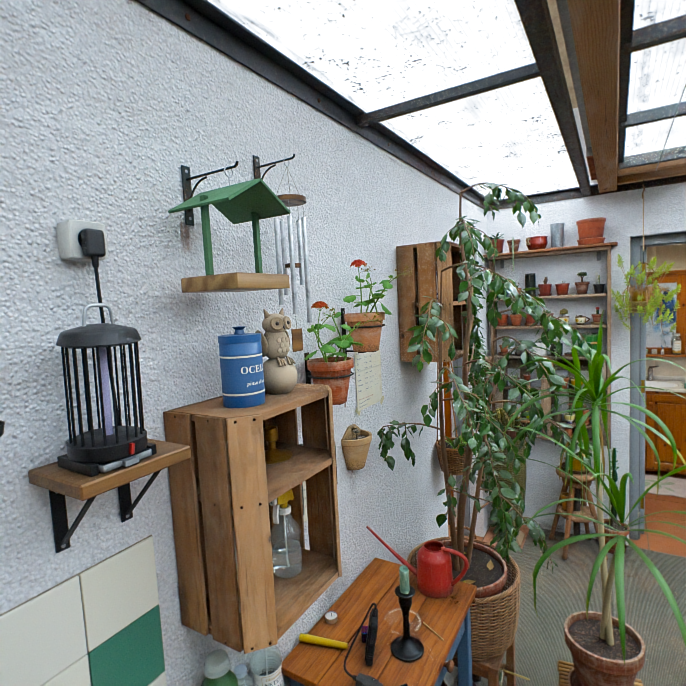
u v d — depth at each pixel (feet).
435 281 6.167
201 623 3.129
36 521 2.451
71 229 2.475
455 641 4.733
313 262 4.697
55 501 2.511
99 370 2.258
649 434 13.652
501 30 3.855
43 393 2.483
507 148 6.989
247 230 3.860
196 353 3.392
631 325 9.966
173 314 3.213
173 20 3.173
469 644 5.095
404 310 6.447
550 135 6.509
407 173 6.817
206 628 3.122
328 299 4.944
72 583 2.581
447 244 4.941
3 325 2.321
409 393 6.902
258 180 2.917
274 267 4.161
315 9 3.453
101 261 2.759
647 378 14.725
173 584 3.211
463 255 5.507
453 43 4.015
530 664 7.028
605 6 3.309
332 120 5.012
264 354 3.470
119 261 2.860
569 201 10.060
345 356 4.438
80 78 2.652
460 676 5.139
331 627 4.587
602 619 4.619
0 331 2.309
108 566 2.764
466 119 5.757
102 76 2.764
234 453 2.830
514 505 10.266
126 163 2.901
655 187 9.236
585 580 8.990
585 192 9.436
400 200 6.604
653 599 8.342
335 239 5.070
